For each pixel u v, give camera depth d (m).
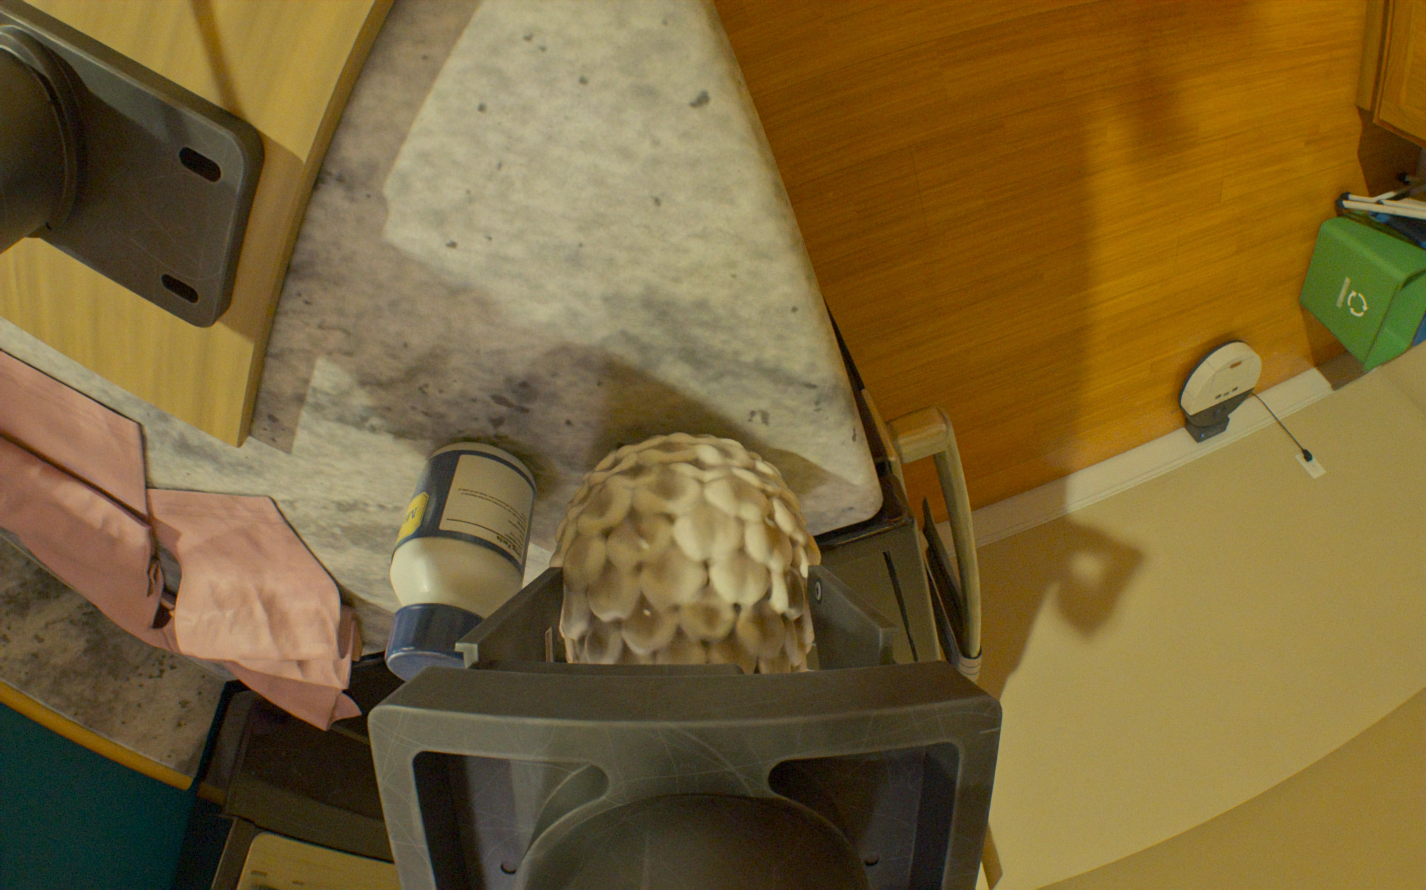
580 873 0.059
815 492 0.266
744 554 0.170
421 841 0.070
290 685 0.355
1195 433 1.641
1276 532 1.341
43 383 0.163
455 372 0.198
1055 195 1.095
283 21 0.100
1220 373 1.418
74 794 0.226
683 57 0.134
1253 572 1.311
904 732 0.076
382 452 0.221
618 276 0.180
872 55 0.886
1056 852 1.106
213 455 0.211
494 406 0.211
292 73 0.110
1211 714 1.138
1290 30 0.771
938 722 0.077
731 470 0.193
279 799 0.351
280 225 0.138
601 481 0.197
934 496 1.800
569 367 0.203
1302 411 1.522
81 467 0.201
